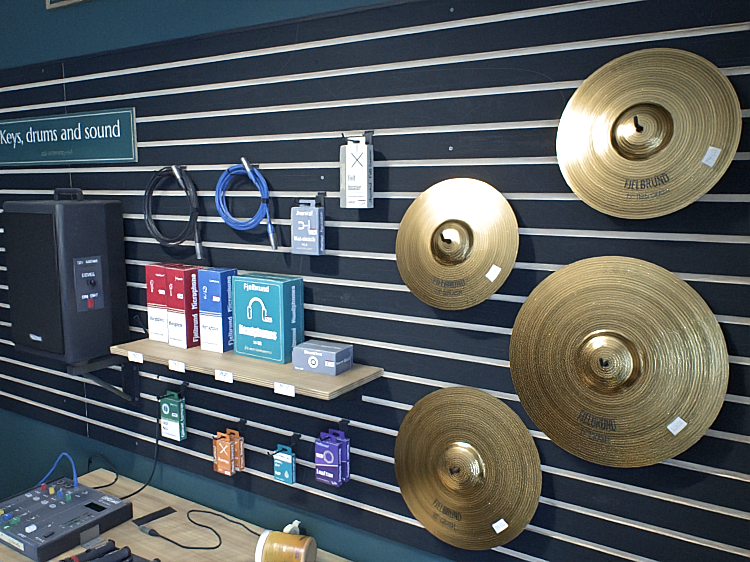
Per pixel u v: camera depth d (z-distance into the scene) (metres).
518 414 1.506
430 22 1.504
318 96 1.698
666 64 1.239
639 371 1.302
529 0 1.377
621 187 1.260
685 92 1.212
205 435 2.102
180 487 2.228
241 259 1.917
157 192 2.100
